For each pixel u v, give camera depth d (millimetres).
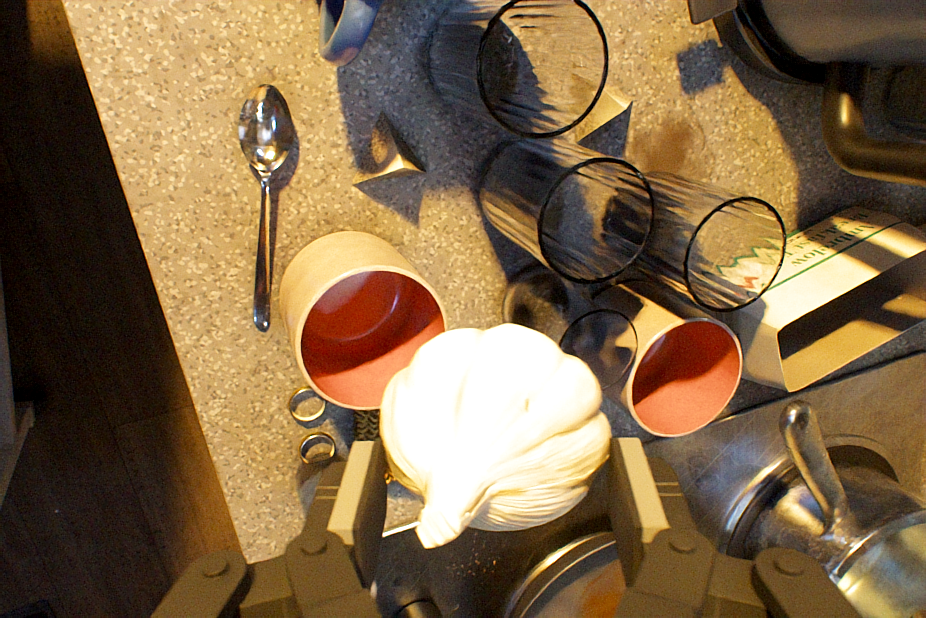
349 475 181
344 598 136
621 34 470
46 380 1326
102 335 1330
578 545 572
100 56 388
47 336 1302
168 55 397
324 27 381
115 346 1343
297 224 447
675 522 166
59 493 1400
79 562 1456
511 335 188
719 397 495
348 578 148
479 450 182
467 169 468
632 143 496
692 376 523
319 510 176
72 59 1178
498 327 193
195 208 427
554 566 559
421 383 193
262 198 423
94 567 1469
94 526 1441
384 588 547
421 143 454
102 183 1249
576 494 192
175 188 420
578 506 578
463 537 554
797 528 596
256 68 412
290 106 424
